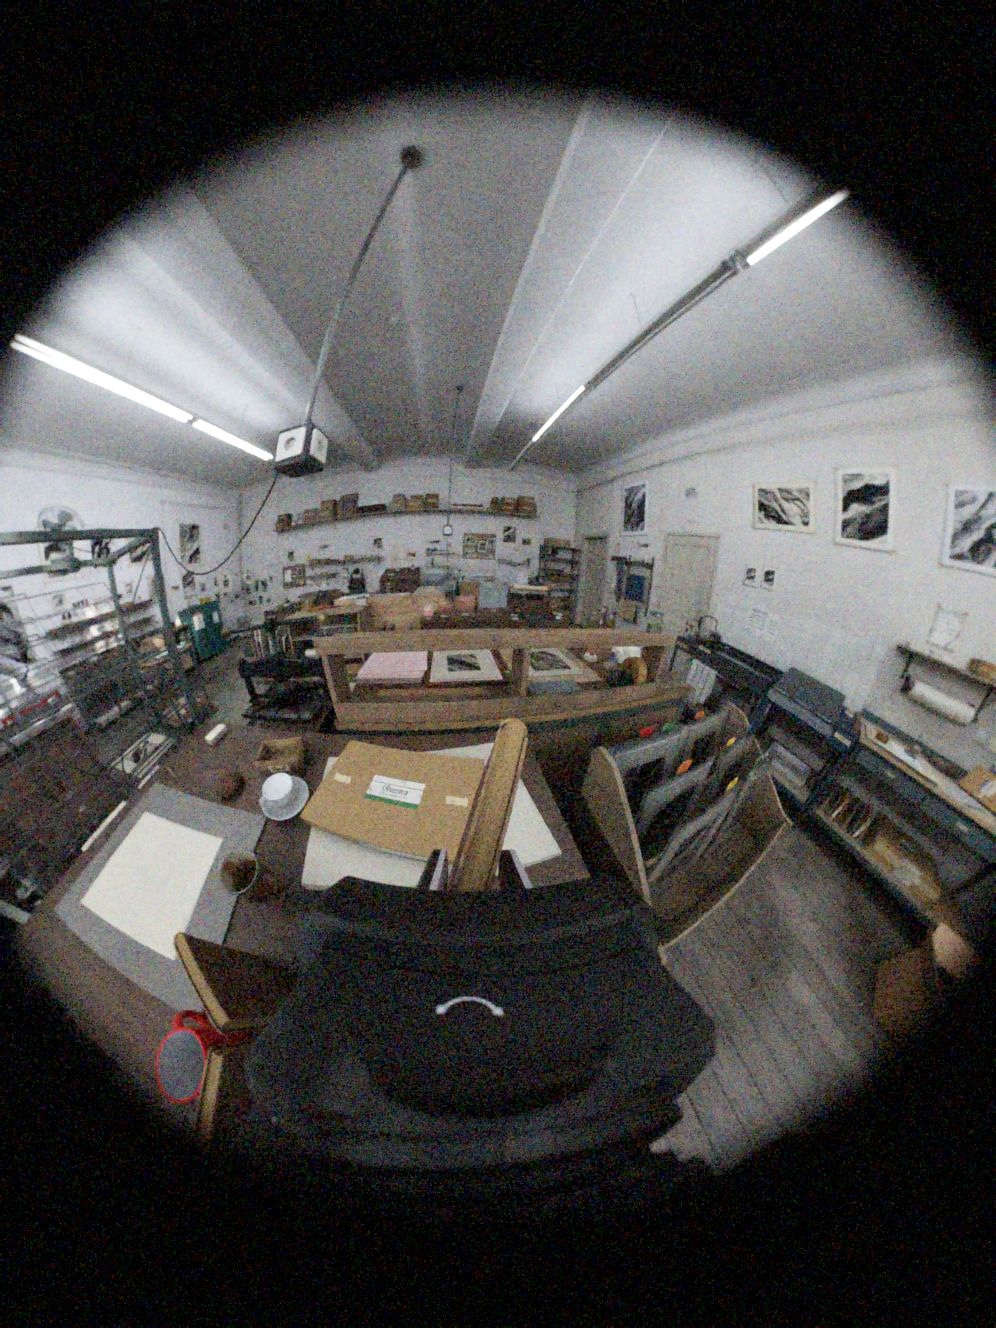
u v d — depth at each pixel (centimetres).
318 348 71.7
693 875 43.6
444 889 8.2
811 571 92.0
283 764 46.1
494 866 9.2
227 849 20.6
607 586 453.4
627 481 336.4
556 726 94.7
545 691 89.5
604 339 85.7
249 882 16.2
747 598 173.3
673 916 33.0
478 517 502.6
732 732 71.2
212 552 281.6
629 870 37.6
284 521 372.6
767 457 95.9
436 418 265.3
